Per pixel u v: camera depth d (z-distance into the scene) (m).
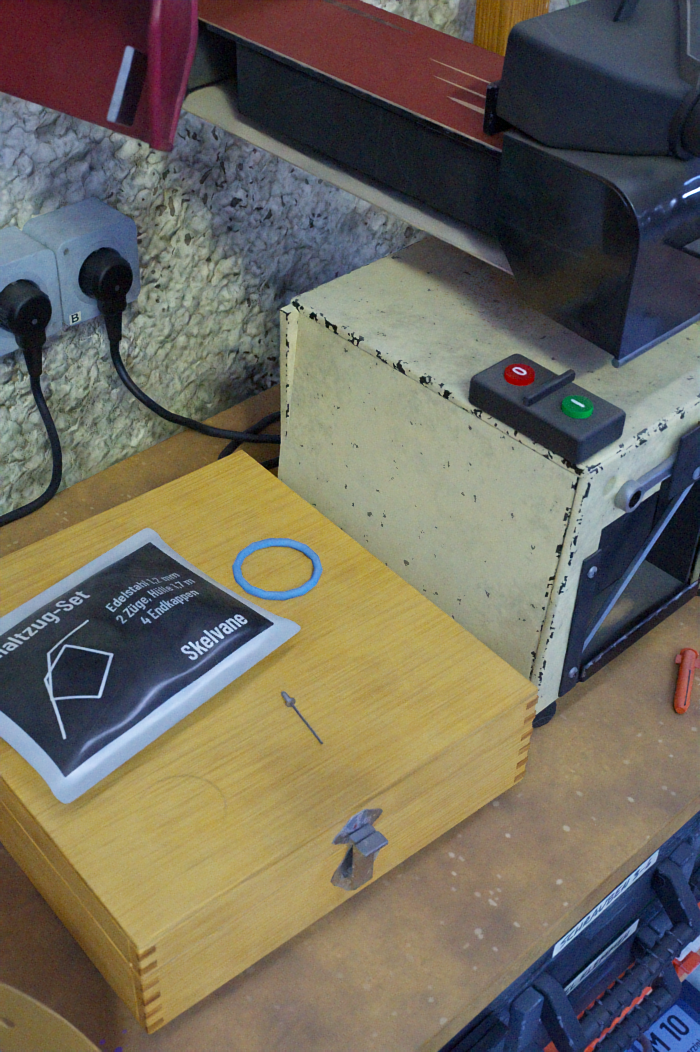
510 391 0.728
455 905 0.730
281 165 1.150
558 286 0.719
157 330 1.140
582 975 0.940
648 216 0.667
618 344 0.705
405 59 0.813
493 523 0.773
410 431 0.797
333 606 0.777
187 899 0.625
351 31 0.846
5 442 1.083
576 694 0.850
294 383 0.860
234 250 1.162
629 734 0.826
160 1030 0.670
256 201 1.149
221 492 0.854
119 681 0.696
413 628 0.765
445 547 0.810
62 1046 0.563
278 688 0.727
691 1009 1.133
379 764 0.689
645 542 0.830
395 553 0.846
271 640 0.735
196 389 1.209
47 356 1.071
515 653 0.798
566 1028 0.865
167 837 0.651
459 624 0.770
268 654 0.746
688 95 0.660
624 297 0.689
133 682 0.696
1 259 0.946
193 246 1.124
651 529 0.902
